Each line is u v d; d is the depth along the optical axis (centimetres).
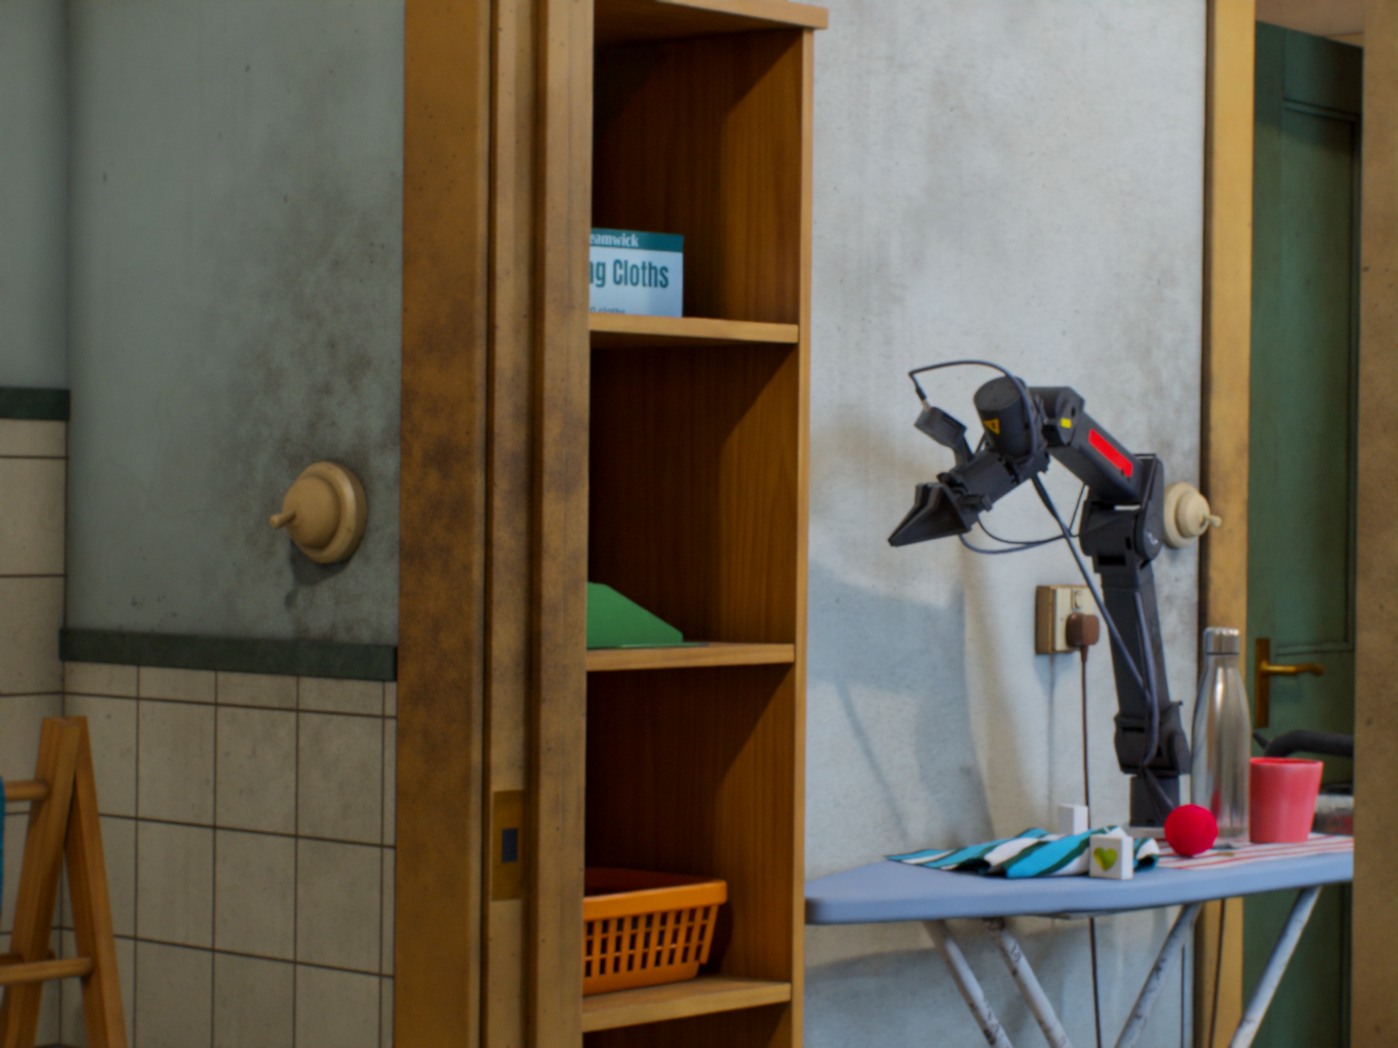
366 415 292.5
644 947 345.5
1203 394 456.7
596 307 341.8
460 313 282.1
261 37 301.5
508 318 283.0
